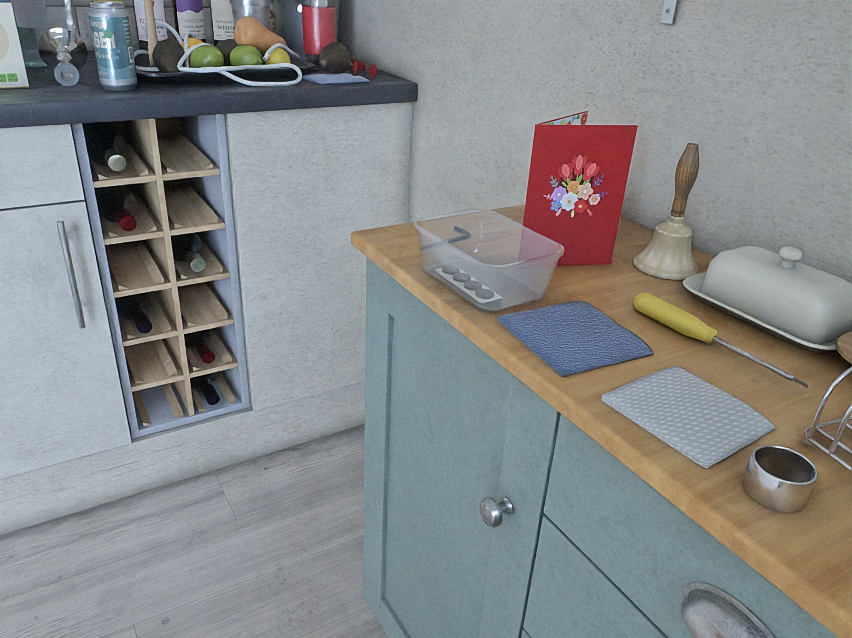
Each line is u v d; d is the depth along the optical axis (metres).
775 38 0.807
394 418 1.021
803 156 0.807
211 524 1.556
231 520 1.569
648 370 0.663
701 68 0.899
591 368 0.659
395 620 1.178
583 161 0.816
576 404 0.607
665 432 0.566
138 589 1.392
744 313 0.746
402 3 1.496
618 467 0.602
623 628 0.642
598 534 0.645
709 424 0.580
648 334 0.727
